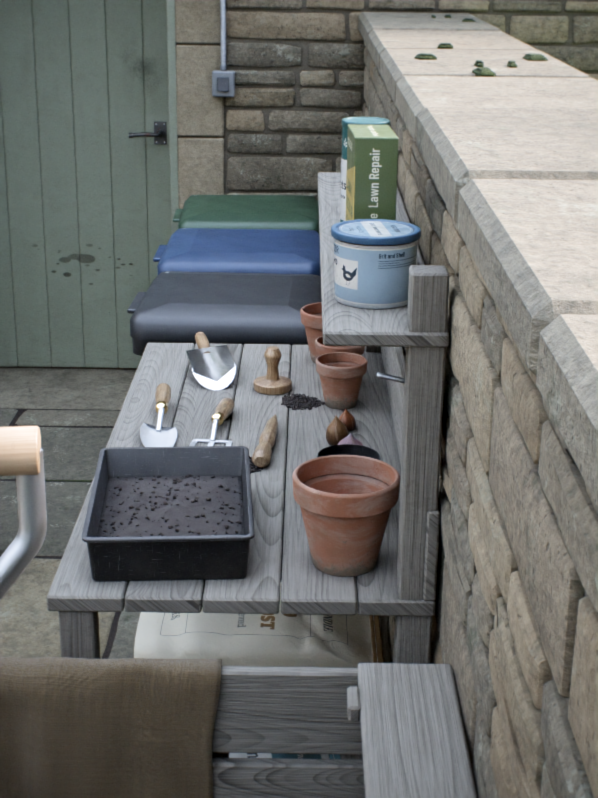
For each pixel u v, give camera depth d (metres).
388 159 1.960
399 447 2.382
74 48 5.137
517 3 4.611
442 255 1.938
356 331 1.751
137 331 3.213
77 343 5.541
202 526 2.014
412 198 2.451
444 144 1.742
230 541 1.910
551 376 0.922
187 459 2.232
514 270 1.122
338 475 2.021
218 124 4.755
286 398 2.679
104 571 1.917
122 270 5.434
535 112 2.024
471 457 1.542
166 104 5.207
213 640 2.739
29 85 5.185
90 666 1.720
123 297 5.472
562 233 1.222
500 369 1.353
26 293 5.469
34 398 5.231
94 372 5.548
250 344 3.043
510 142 1.728
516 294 1.079
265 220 4.281
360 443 2.371
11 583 0.856
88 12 5.091
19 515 0.846
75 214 5.356
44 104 5.210
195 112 4.741
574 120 1.942
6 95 5.199
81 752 1.740
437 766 1.471
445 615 1.787
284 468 2.346
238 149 4.787
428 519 1.838
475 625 1.514
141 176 5.303
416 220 2.327
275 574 1.955
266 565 1.982
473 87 2.397
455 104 2.154
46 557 3.918
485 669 1.421
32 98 5.202
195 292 3.371
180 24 4.639
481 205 1.370
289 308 3.248
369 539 1.925
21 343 5.542
